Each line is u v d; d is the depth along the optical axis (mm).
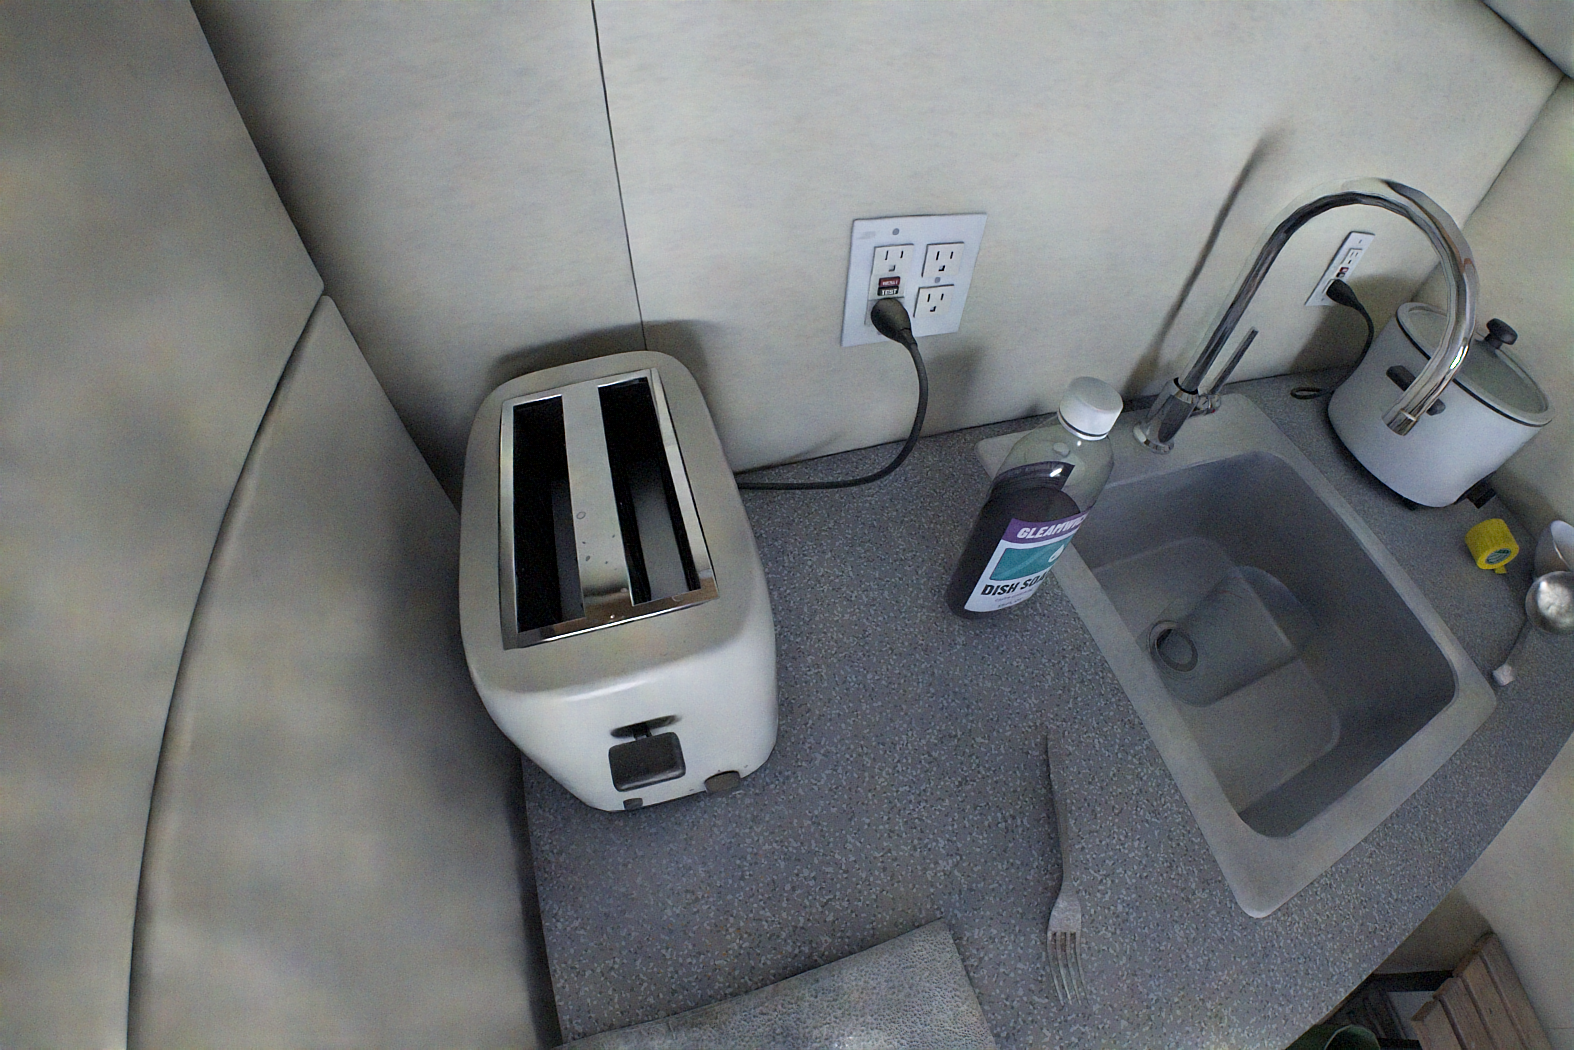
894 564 511
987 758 409
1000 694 439
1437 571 515
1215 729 585
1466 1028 527
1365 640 542
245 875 142
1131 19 297
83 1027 72
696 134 311
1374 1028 761
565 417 338
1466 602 488
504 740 430
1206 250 493
